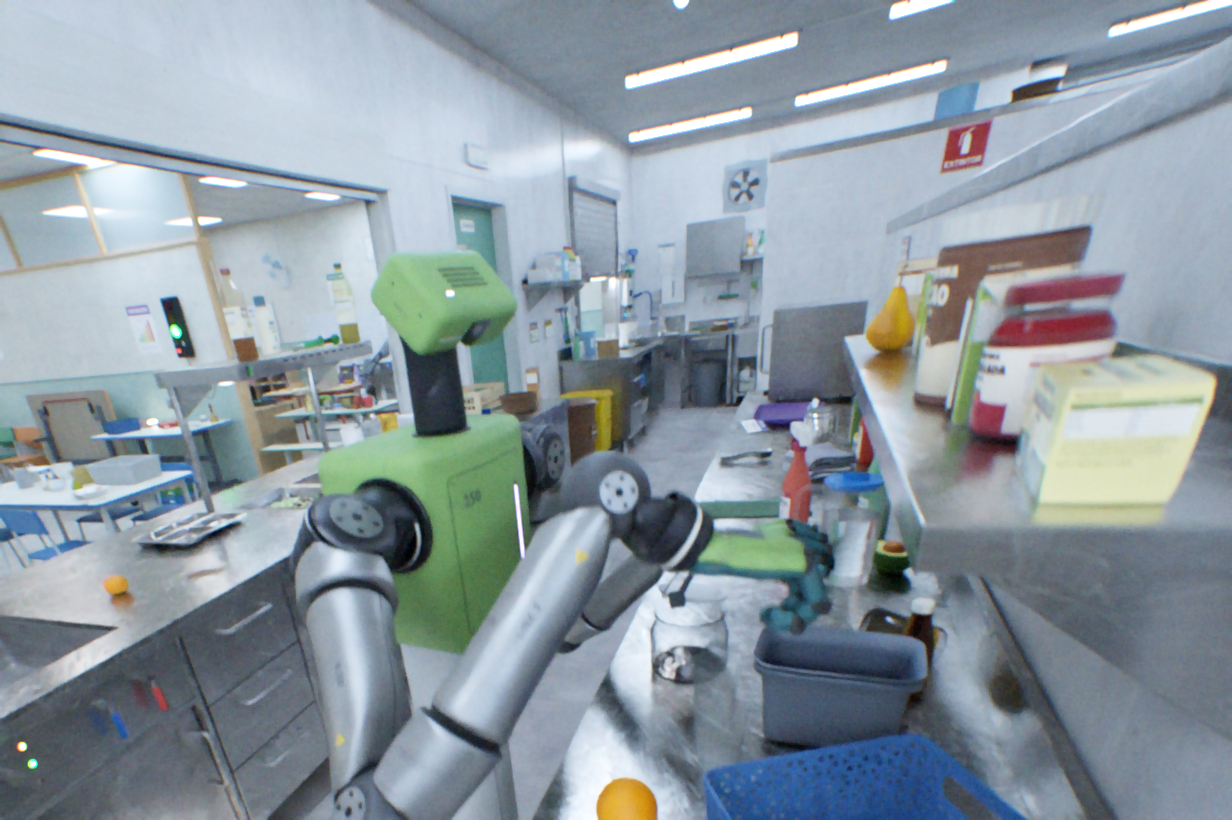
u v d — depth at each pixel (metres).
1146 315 0.713
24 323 7.051
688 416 7.984
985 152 3.940
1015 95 3.976
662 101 6.115
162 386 2.336
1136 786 0.637
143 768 1.651
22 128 1.975
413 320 0.755
